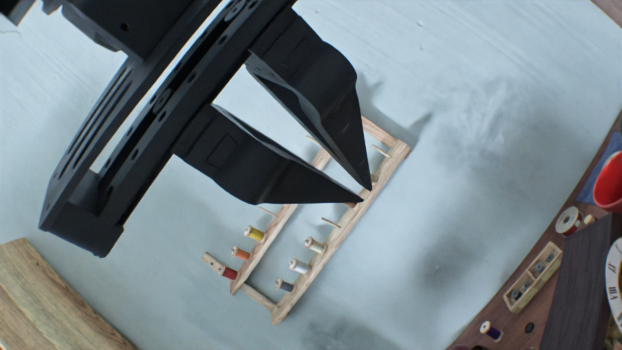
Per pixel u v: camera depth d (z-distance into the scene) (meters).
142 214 0.893
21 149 0.964
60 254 0.968
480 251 0.751
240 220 0.843
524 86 0.702
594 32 0.656
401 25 0.738
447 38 0.723
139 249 0.905
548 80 0.690
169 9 0.098
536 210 0.720
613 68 0.656
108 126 0.088
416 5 0.727
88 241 0.105
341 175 0.792
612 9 0.600
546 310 0.545
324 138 0.150
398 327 0.800
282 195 0.136
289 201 0.140
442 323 0.780
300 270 0.771
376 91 0.762
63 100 0.913
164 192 0.874
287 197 0.139
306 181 0.141
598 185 0.480
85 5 0.086
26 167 0.966
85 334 0.851
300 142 0.802
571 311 0.340
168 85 0.124
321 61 0.117
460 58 0.722
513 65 0.702
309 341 0.842
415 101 0.749
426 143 0.753
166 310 0.908
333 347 0.833
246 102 0.815
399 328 0.799
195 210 0.863
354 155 0.152
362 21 0.752
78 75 0.895
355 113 0.140
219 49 0.106
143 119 0.124
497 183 0.732
